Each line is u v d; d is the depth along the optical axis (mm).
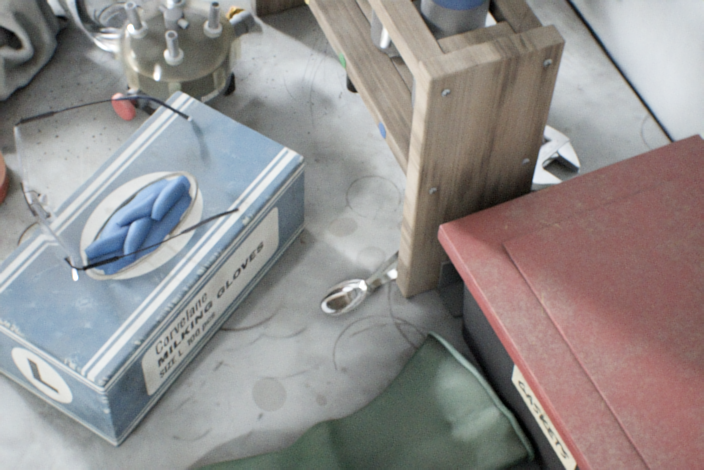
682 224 856
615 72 1111
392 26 808
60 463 872
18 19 1072
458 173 858
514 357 804
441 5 795
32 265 861
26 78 1072
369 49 929
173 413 898
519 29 807
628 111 1083
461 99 795
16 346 850
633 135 1067
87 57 1104
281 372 920
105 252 860
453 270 951
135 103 1026
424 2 810
